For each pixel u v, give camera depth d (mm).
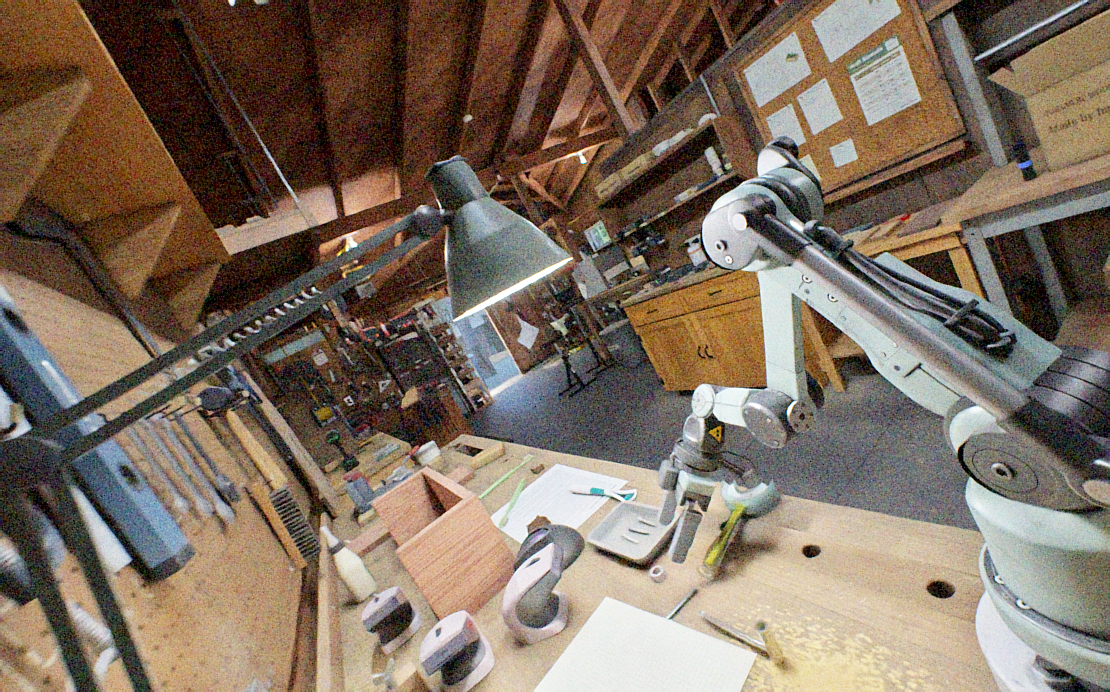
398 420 6646
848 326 292
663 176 3103
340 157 4020
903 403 2094
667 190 3135
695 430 524
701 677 422
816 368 2563
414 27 3346
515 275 408
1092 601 224
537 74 4678
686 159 2901
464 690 553
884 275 261
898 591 407
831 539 497
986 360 232
